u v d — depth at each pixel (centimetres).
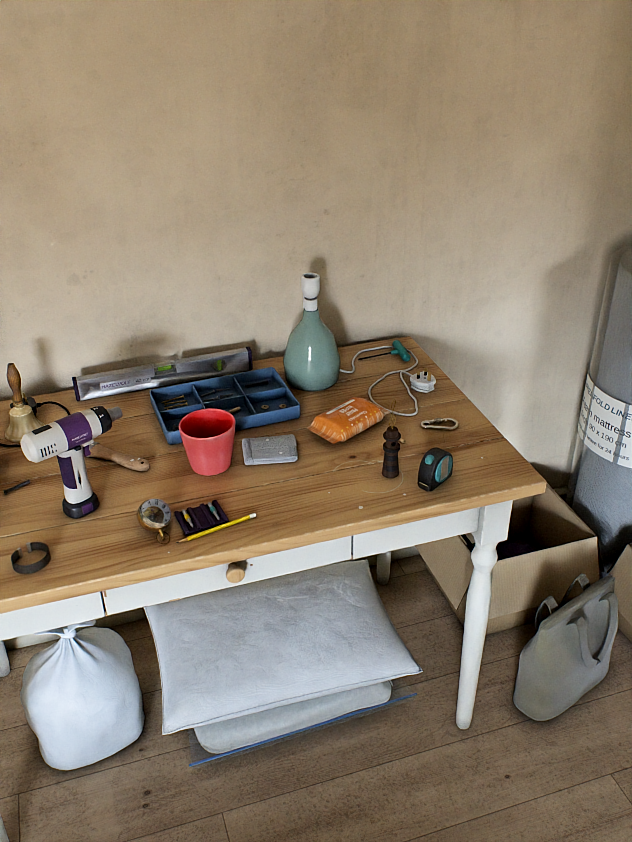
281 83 170.1
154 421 175.5
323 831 177.1
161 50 160.0
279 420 174.4
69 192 167.9
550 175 201.0
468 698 191.9
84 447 144.8
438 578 223.6
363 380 189.7
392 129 182.6
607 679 210.8
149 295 184.4
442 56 177.8
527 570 212.2
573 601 193.3
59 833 177.2
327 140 179.2
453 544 219.3
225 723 191.5
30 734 198.2
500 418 236.0
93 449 164.0
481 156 192.6
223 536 143.8
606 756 192.0
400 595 236.6
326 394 184.5
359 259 196.3
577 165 201.9
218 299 190.1
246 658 189.0
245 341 197.8
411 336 212.1
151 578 138.3
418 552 250.8
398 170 187.9
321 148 179.7
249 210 181.7
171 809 181.7
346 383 188.6
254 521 147.2
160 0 155.6
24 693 184.1
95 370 189.4
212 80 165.6
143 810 181.5
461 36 176.9
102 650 188.3
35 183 165.0
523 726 199.1
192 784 186.7
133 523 147.0
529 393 234.7
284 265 191.0
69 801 183.5
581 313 225.9
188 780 187.6
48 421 175.9
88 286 179.0
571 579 216.5
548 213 206.3
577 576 216.9
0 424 175.0
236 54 164.6
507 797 183.5
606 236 215.4
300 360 181.9
